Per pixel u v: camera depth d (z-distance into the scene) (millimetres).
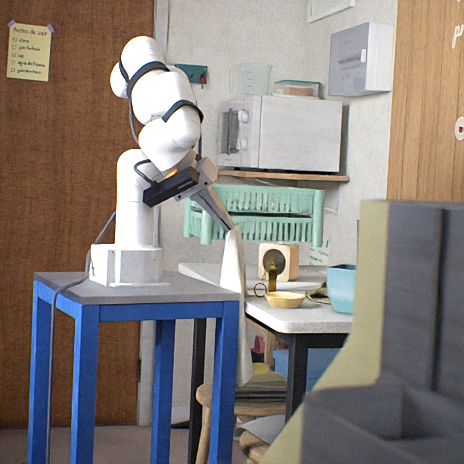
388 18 2827
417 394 321
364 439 263
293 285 2030
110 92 3375
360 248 367
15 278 3331
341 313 1740
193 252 3504
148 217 1863
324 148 3070
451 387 317
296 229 2327
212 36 3463
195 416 2451
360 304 366
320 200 2326
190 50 3444
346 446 272
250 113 3014
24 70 3285
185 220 2449
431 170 2383
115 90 1911
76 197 3369
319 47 3405
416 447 258
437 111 2361
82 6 3325
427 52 2425
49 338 1971
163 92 1739
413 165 2483
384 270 351
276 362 2923
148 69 1785
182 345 3519
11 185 3303
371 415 324
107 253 1812
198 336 2437
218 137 3417
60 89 3325
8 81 3273
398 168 2573
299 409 412
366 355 361
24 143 3304
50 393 1746
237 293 1812
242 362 1829
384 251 351
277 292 1833
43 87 3308
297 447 413
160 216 3459
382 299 352
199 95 3466
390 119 2790
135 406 3487
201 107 3471
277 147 3025
